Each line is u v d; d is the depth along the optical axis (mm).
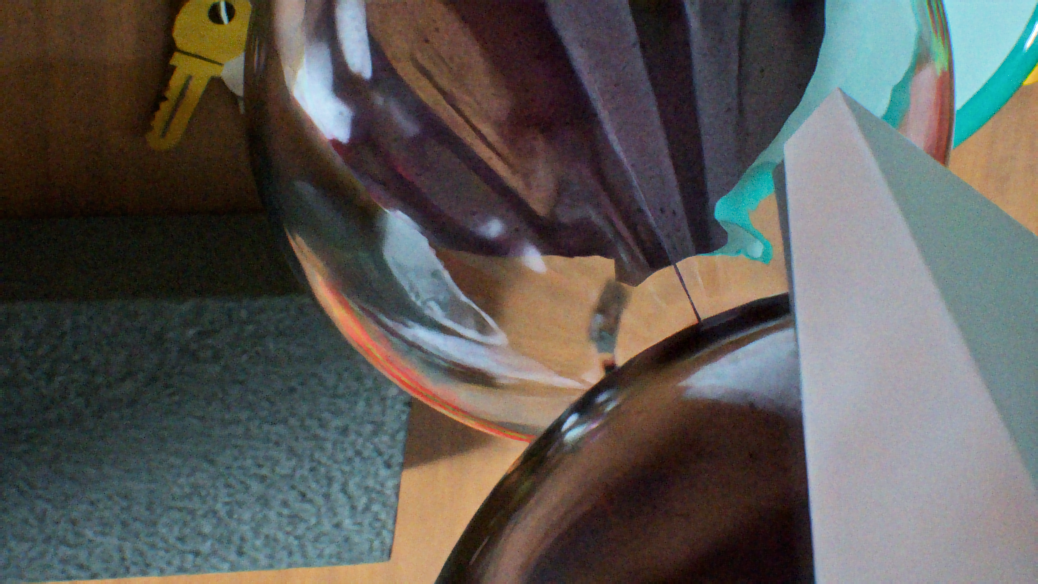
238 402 543
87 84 528
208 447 548
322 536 570
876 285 135
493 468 607
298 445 553
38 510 549
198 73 527
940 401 119
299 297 531
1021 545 104
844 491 122
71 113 531
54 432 537
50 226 537
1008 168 590
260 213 551
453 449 601
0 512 547
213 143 542
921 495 115
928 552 111
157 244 537
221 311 528
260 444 551
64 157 536
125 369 532
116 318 524
